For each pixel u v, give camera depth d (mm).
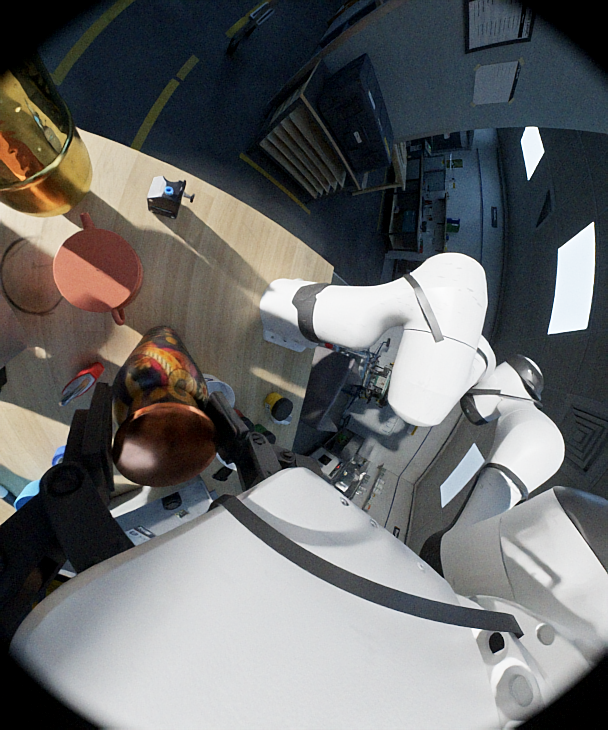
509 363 185
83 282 60
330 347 337
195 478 249
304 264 363
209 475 326
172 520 237
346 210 1545
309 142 511
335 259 1746
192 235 161
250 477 71
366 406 3791
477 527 53
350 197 1497
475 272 103
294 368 477
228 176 568
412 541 1457
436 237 2252
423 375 148
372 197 1904
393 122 353
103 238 60
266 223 242
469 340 117
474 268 103
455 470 1689
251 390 371
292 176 763
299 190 976
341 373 1280
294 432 614
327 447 3409
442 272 125
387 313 179
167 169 85
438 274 129
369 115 248
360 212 1793
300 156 590
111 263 76
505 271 1462
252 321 312
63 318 65
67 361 77
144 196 86
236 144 462
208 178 501
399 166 810
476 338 117
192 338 226
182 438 56
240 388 342
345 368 1285
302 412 1269
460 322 118
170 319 186
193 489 286
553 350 559
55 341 61
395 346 3254
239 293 267
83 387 76
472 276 105
